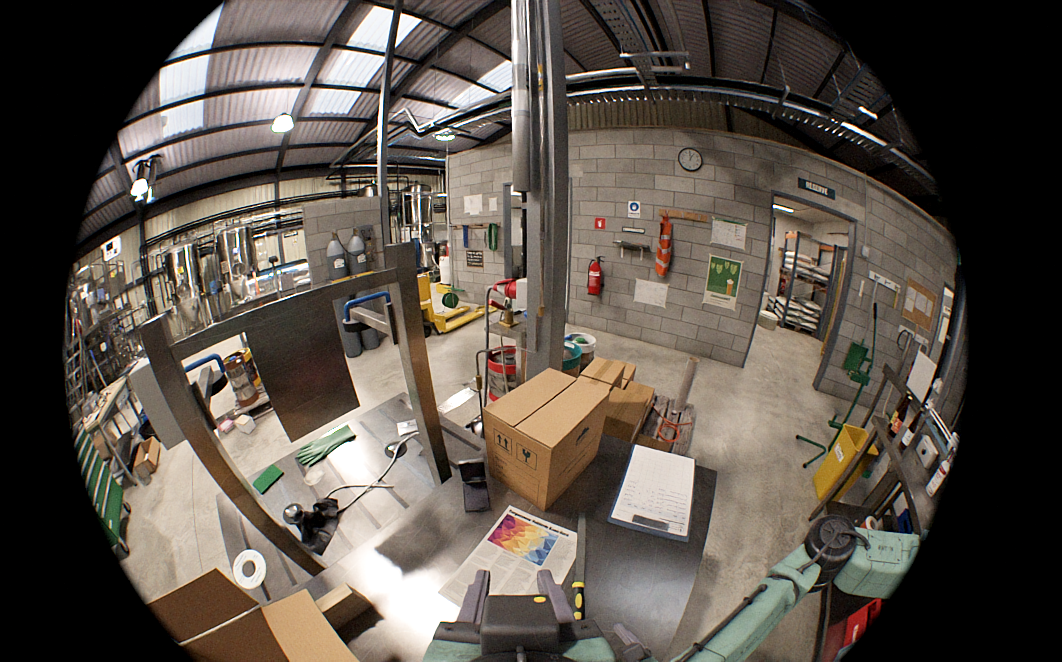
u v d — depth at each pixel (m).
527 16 0.477
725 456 1.597
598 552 0.502
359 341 3.209
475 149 3.924
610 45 3.841
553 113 0.638
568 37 3.628
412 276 0.562
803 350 3.165
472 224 4.526
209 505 0.905
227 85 1.311
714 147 2.064
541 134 0.667
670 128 2.265
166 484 0.787
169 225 2.687
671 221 2.771
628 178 2.860
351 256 2.839
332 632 0.168
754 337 3.687
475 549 0.521
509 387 2.260
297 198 5.892
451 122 3.290
